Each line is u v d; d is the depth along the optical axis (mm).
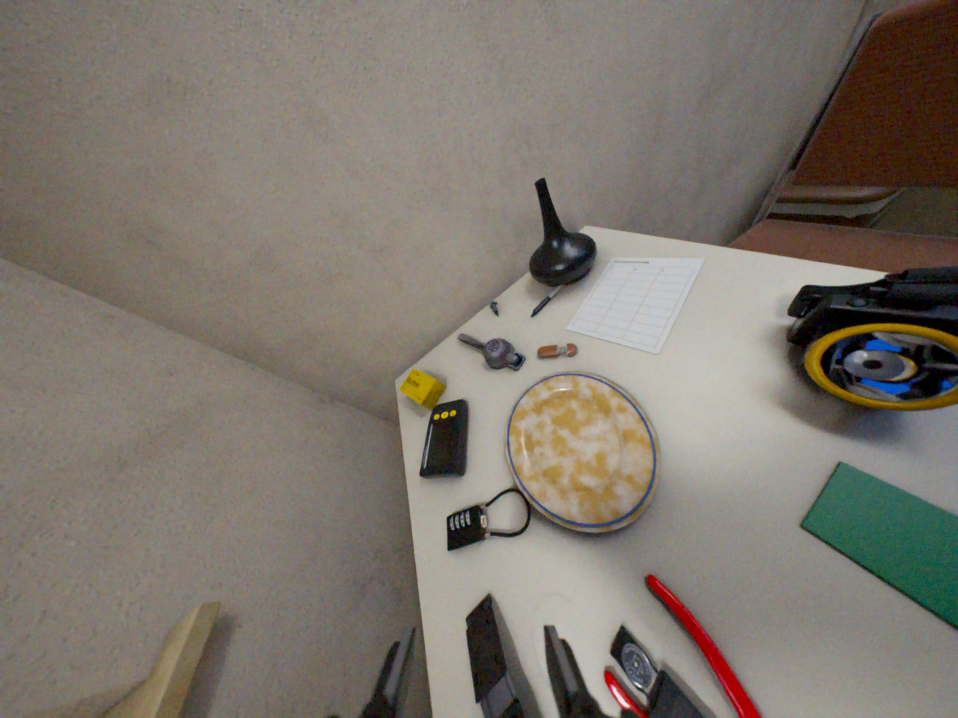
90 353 290
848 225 705
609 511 227
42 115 245
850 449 189
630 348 334
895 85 384
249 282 392
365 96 335
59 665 173
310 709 253
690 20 465
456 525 292
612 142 534
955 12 326
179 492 276
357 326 512
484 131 418
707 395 257
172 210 316
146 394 308
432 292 545
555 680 118
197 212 326
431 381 460
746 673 156
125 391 293
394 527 489
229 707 216
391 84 339
